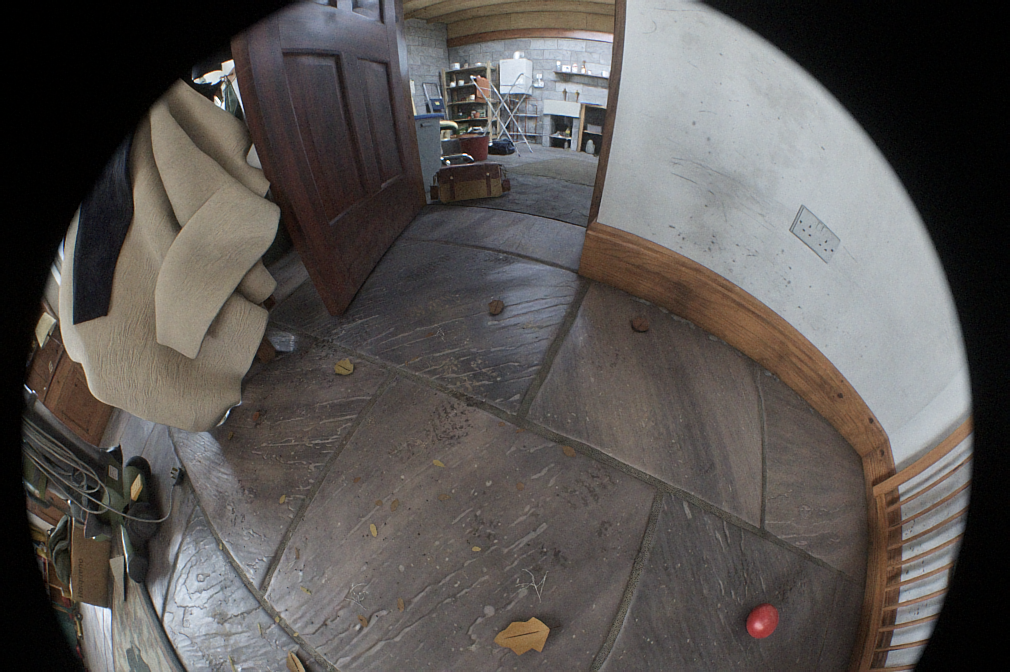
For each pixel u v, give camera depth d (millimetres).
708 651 297
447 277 721
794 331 434
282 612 337
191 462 466
